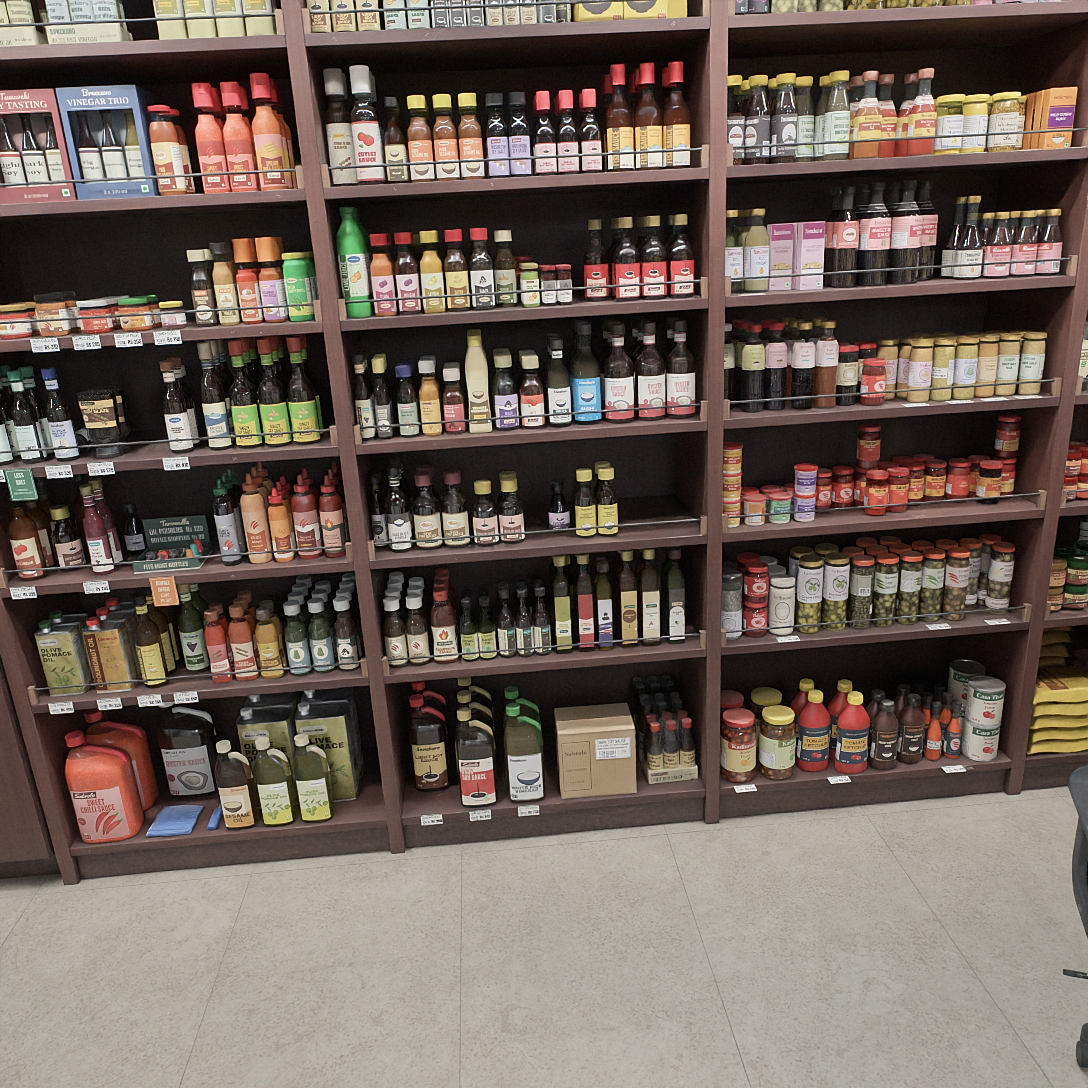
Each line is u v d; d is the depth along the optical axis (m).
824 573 2.548
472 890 2.482
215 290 2.157
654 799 2.658
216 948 2.327
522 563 2.817
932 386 2.381
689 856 2.567
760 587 2.509
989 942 2.209
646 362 2.287
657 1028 2.024
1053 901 2.327
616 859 2.572
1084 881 1.701
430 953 2.272
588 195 2.487
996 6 2.049
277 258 2.199
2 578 2.292
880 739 2.674
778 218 2.546
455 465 2.700
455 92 2.379
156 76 2.207
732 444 2.411
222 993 2.185
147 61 2.028
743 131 2.157
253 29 1.982
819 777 2.689
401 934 2.339
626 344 2.625
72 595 2.693
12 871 2.627
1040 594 2.539
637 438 2.718
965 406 2.347
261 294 2.170
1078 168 2.223
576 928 2.326
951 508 2.504
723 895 2.411
